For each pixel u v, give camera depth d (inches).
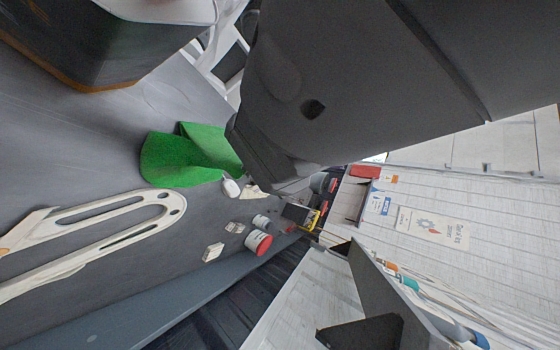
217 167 8.78
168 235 10.76
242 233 20.14
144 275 10.19
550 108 60.84
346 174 86.45
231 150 8.85
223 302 13.03
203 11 2.71
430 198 63.76
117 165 7.20
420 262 55.64
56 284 6.75
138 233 9.00
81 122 5.89
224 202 14.87
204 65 15.59
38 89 4.94
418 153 73.38
